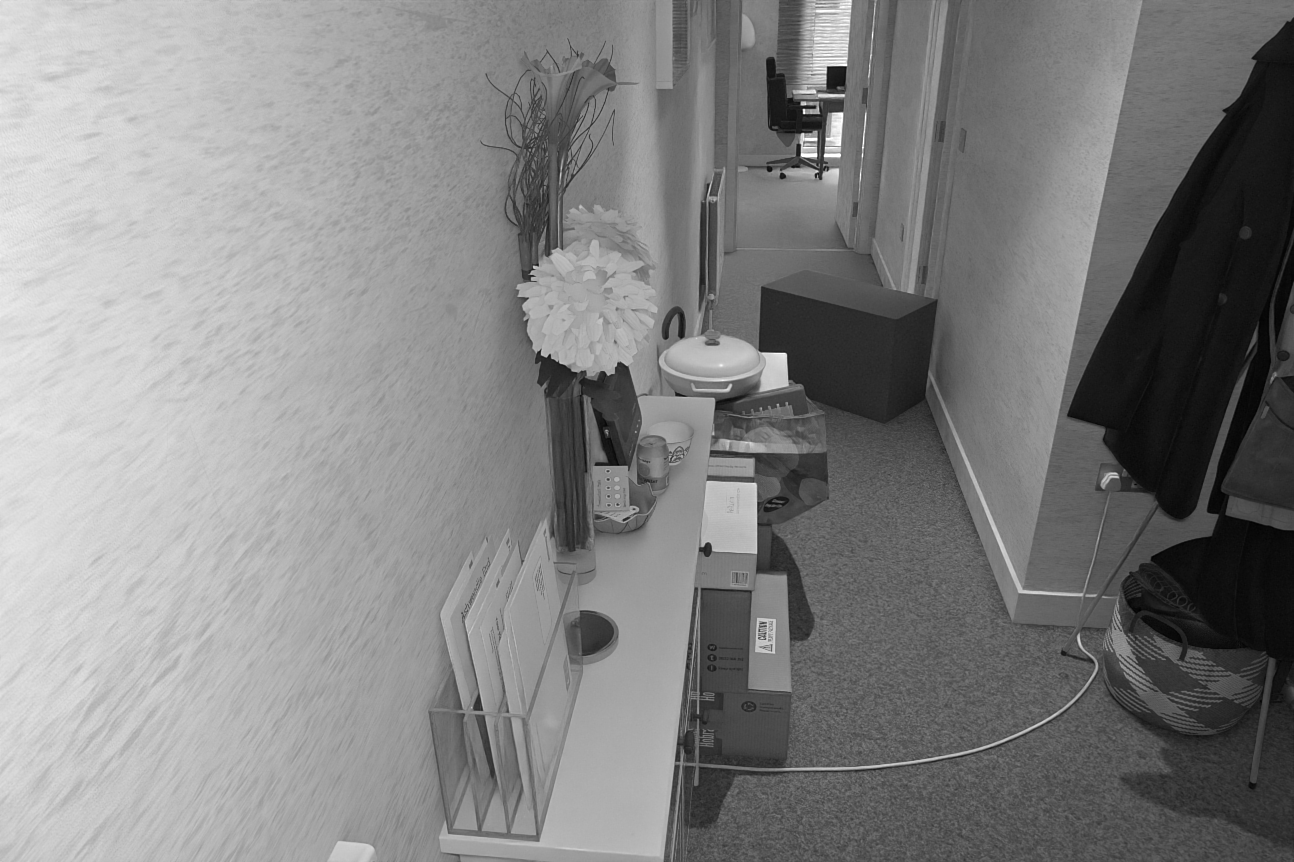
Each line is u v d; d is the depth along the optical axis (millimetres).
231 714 527
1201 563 2071
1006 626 2749
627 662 1125
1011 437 2897
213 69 487
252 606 545
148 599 449
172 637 470
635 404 1667
